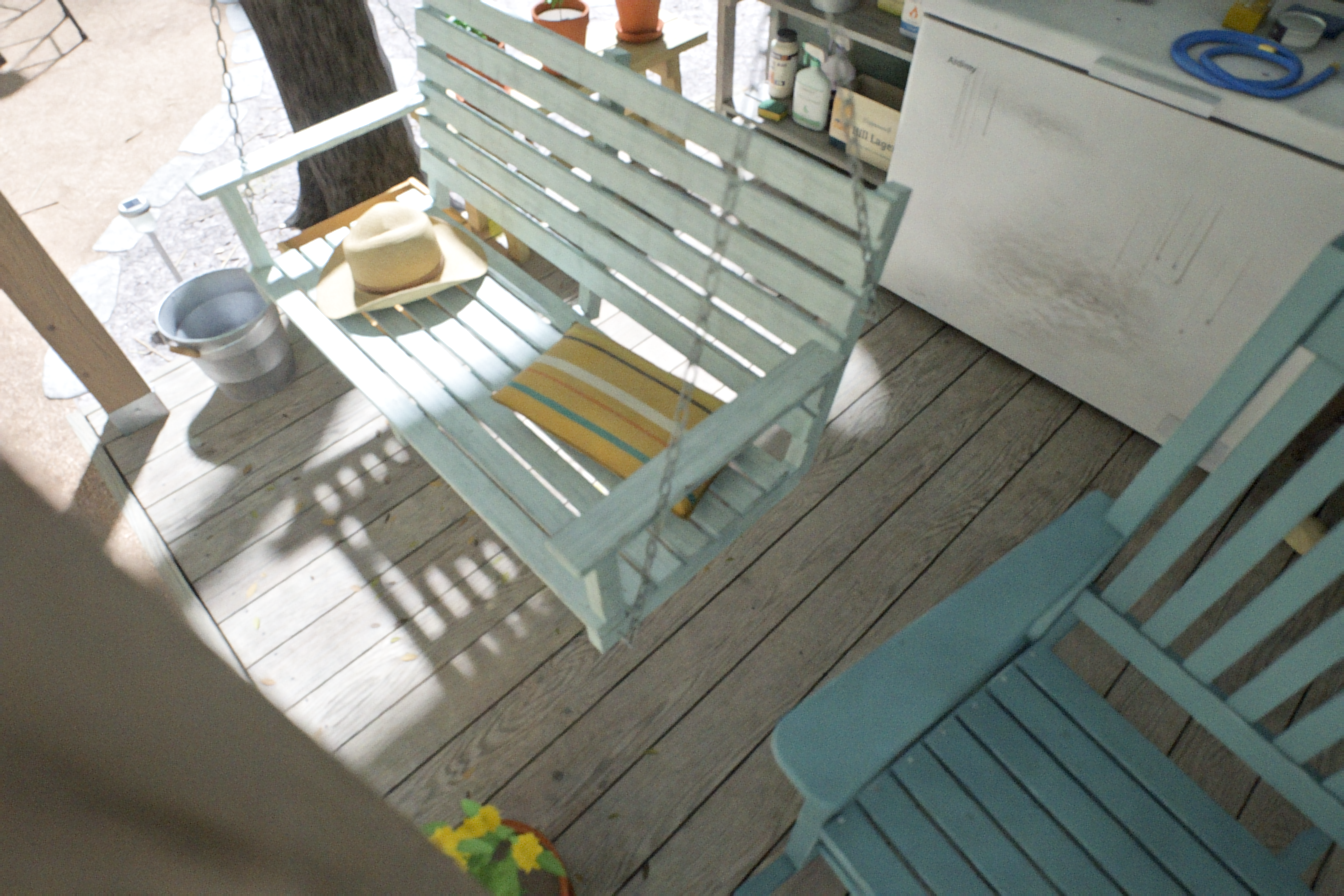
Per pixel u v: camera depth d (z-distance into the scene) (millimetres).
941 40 1786
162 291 2452
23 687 97
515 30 1502
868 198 1106
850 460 1986
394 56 3436
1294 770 979
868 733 898
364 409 2120
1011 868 1018
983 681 1203
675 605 1739
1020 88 1715
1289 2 1668
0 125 3131
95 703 117
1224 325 1673
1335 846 1408
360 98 2319
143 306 2408
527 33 1481
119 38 3615
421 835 434
